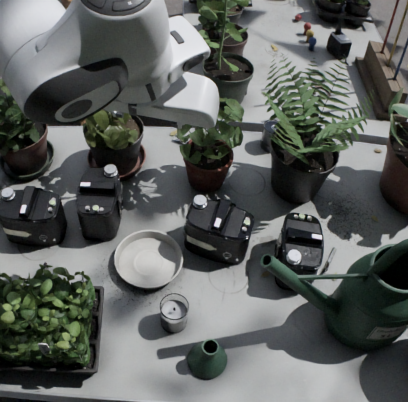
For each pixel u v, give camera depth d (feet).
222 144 3.447
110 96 1.560
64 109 1.504
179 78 1.914
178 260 3.289
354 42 4.492
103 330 3.105
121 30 1.322
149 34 1.387
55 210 3.200
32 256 3.398
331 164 3.179
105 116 3.108
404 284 2.870
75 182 3.689
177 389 2.896
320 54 4.374
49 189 3.674
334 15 4.537
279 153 3.227
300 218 3.047
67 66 1.396
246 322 3.069
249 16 4.739
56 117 1.537
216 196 3.548
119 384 2.933
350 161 3.663
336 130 2.781
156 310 3.147
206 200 3.117
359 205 3.451
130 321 3.123
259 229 3.392
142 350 3.026
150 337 3.063
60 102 1.455
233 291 3.177
